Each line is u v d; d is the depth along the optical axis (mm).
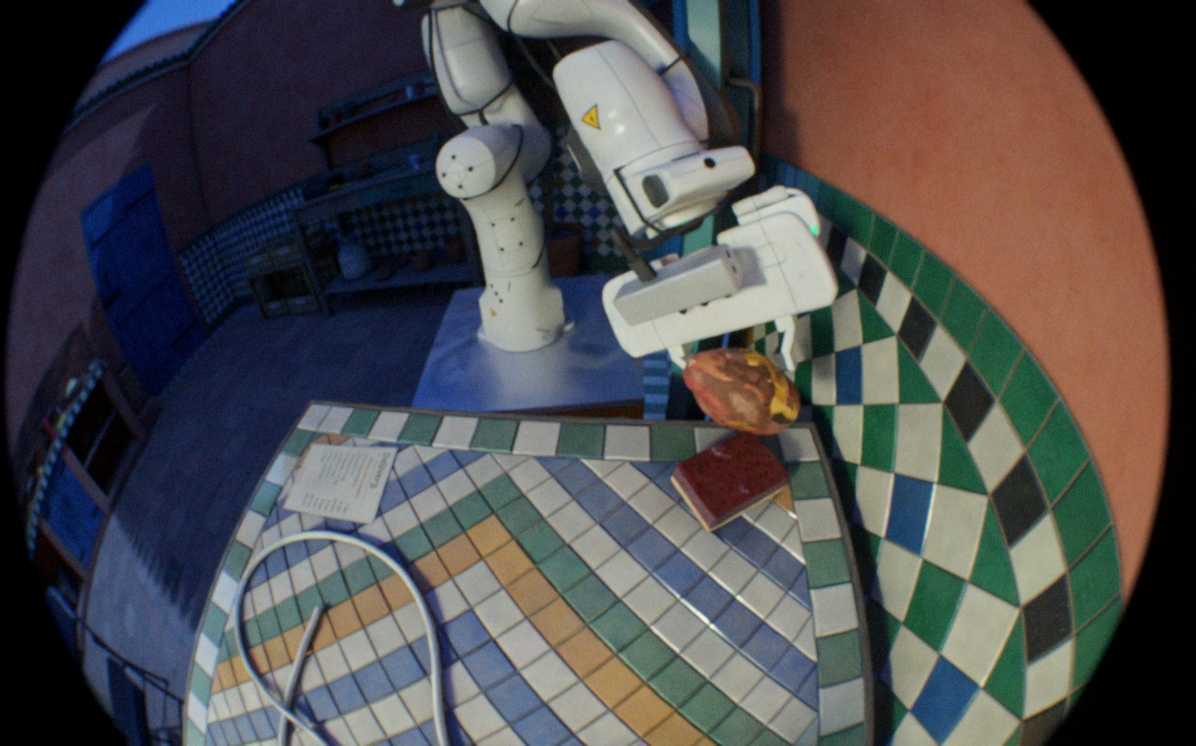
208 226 2118
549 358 656
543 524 344
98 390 919
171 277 1772
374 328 2083
